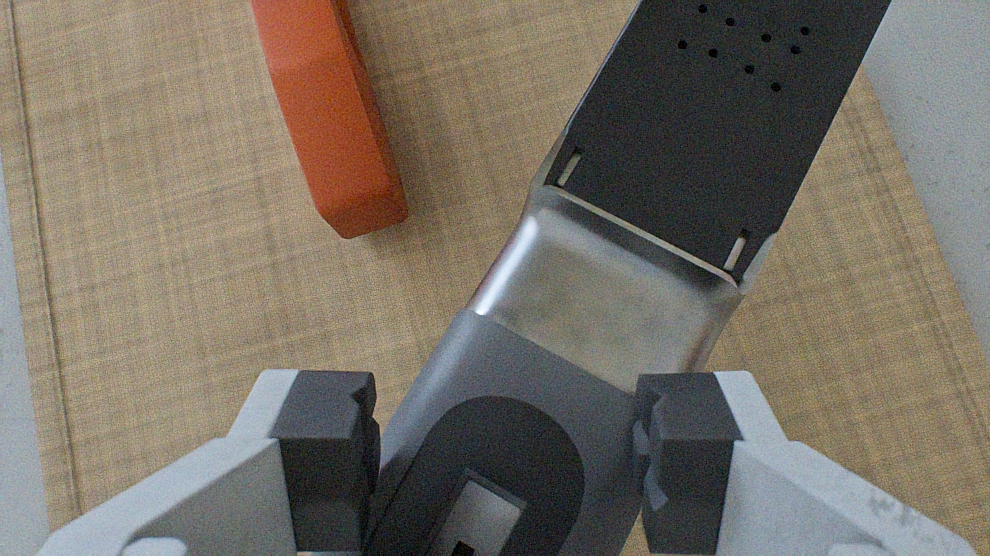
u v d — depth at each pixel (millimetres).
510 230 194
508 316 113
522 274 116
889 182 191
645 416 98
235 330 193
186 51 211
